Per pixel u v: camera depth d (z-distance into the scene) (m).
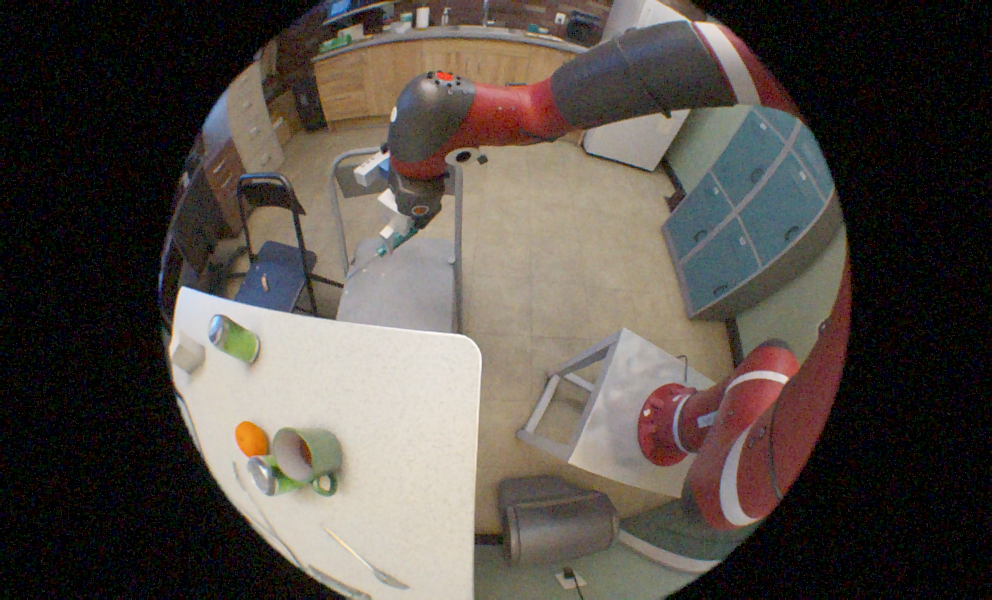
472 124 0.237
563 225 1.558
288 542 0.148
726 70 0.076
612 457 0.439
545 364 1.159
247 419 0.269
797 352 0.739
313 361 0.356
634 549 0.492
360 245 0.790
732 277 1.029
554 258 1.432
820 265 0.576
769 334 1.010
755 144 0.720
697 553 0.279
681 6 0.592
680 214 1.475
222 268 1.069
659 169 2.160
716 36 0.053
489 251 1.394
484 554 0.597
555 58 1.327
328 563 0.164
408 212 0.321
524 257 1.407
